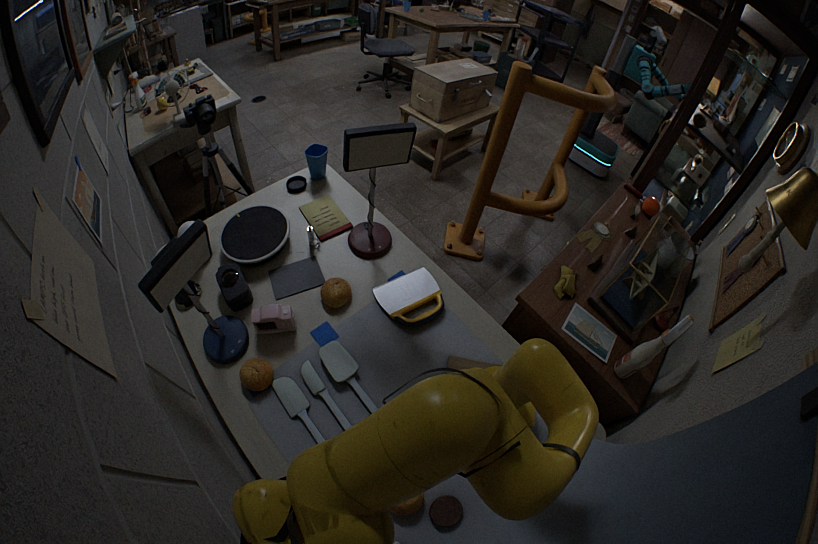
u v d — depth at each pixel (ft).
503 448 0.871
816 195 0.668
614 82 6.766
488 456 0.870
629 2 9.976
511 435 0.894
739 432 0.859
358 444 0.751
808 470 0.335
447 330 2.548
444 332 2.535
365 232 2.912
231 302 2.268
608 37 14.868
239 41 12.521
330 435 1.988
